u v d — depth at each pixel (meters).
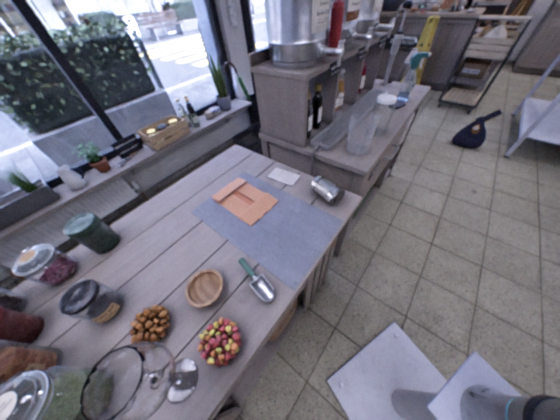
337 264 1.374
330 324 1.139
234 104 2.233
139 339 0.450
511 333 1.044
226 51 2.008
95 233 0.613
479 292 1.189
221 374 0.435
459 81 2.982
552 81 3.126
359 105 1.223
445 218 1.557
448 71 2.967
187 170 2.192
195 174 0.921
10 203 1.179
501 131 2.292
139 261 0.638
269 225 0.694
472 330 1.067
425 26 2.592
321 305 1.209
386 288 1.246
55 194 1.338
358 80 1.133
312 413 0.907
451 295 1.190
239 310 0.520
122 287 0.584
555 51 3.050
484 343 1.026
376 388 0.938
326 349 1.063
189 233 0.698
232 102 2.277
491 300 1.155
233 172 0.910
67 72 1.263
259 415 0.915
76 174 1.385
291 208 0.738
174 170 2.081
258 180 0.857
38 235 1.377
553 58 3.100
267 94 0.901
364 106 1.173
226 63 1.973
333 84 0.958
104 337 0.500
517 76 3.351
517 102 2.734
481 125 1.954
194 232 0.700
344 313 1.171
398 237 1.477
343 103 1.268
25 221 1.240
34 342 0.502
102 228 0.634
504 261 1.299
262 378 1.003
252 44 2.173
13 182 1.178
